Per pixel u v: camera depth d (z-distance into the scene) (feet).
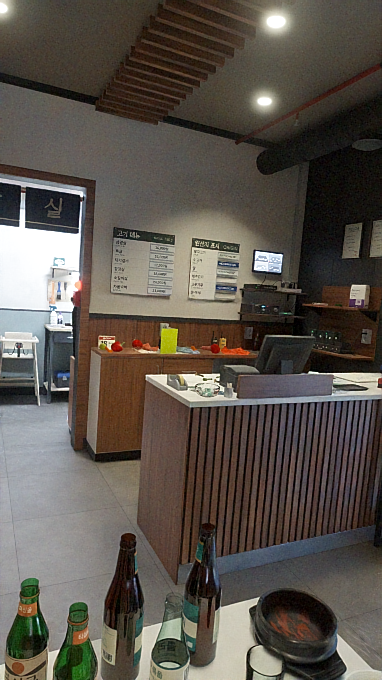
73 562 7.539
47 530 8.454
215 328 14.109
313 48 8.657
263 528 7.753
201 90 10.795
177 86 10.067
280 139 13.679
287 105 11.265
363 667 2.802
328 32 8.111
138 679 2.594
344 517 8.553
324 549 8.464
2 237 17.308
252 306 13.639
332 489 8.354
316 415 7.933
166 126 12.630
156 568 7.546
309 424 7.891
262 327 14.848
